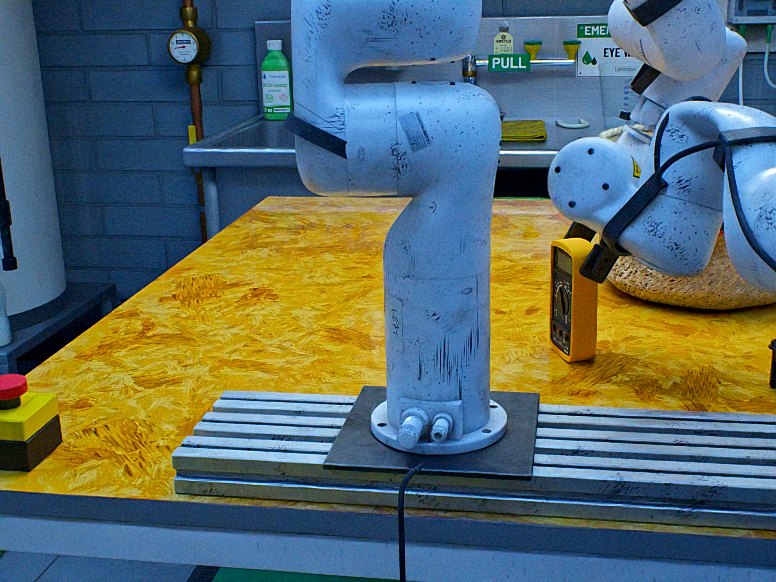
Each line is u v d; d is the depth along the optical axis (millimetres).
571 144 891
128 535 970
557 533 882
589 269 1191
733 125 762
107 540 976
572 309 1209
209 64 2974
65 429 1094
